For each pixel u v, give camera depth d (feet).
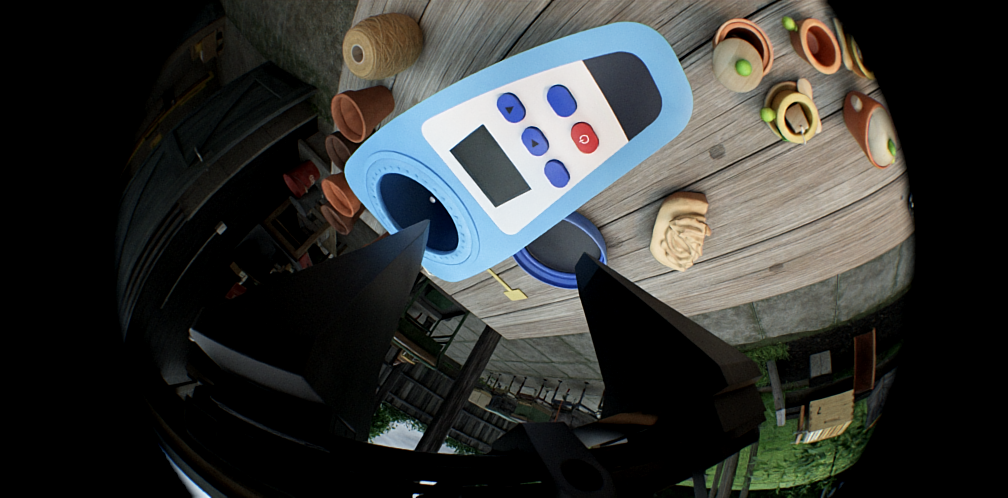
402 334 6.602
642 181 1.045
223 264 5.212
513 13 0.745
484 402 16.576
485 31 0.836
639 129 0.339
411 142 0.481
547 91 0.345
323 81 4.570
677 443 0.181
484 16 0.787
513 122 0.385
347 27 3.326
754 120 0.631
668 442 0.189
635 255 1.358
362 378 0.183
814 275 0.822
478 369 6.184
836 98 0.344
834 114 0.393
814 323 3.312
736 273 1.102
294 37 3.734
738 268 1.077
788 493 35.524
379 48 0.763
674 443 0.182
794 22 0.261
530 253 1.722
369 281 0.164
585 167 0.410
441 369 21.078
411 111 0.428
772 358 4.585
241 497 1.822
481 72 0.350
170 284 2.877
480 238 0.615
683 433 0.178
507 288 2.187
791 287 0.950
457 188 0.524
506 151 0.435
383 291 0.197
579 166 0.413
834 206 0.584
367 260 0.189
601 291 0.329
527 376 14.023
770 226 0.847
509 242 0.580
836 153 0.467
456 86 0.376
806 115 0.443
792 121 0.486
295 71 4.591
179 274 3.193
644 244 1.278
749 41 0.428
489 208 0.532
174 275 2.985
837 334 3.006
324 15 3.169
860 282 2.114
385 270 0.189
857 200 0.486
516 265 1.954
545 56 0.310
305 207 6.501
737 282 1.133
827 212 0.623
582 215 1.314
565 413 10.559
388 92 1.216
